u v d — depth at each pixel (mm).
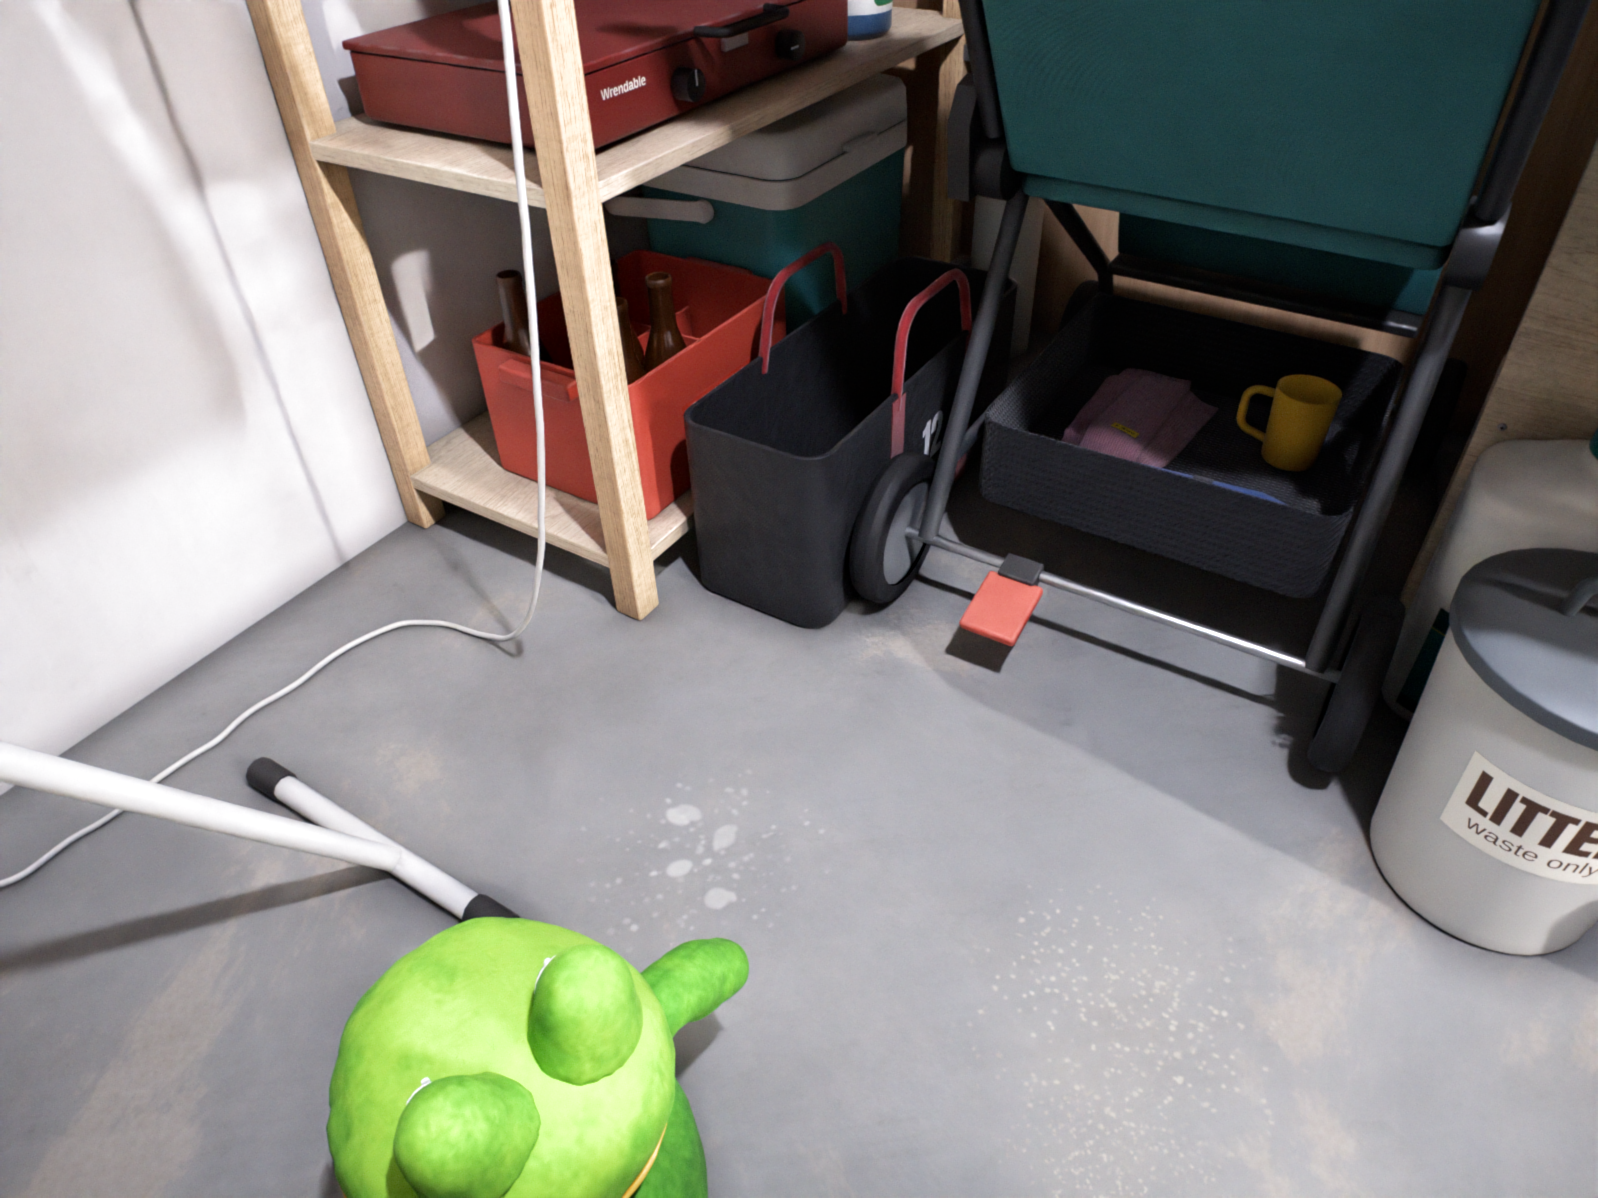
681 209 1312
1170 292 1536
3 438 890
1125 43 760
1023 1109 742
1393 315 1193
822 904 878
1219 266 1279
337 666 1117
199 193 966
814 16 1139
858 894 885
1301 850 906
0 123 811
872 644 1124
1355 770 973
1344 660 1018
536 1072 469
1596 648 699
